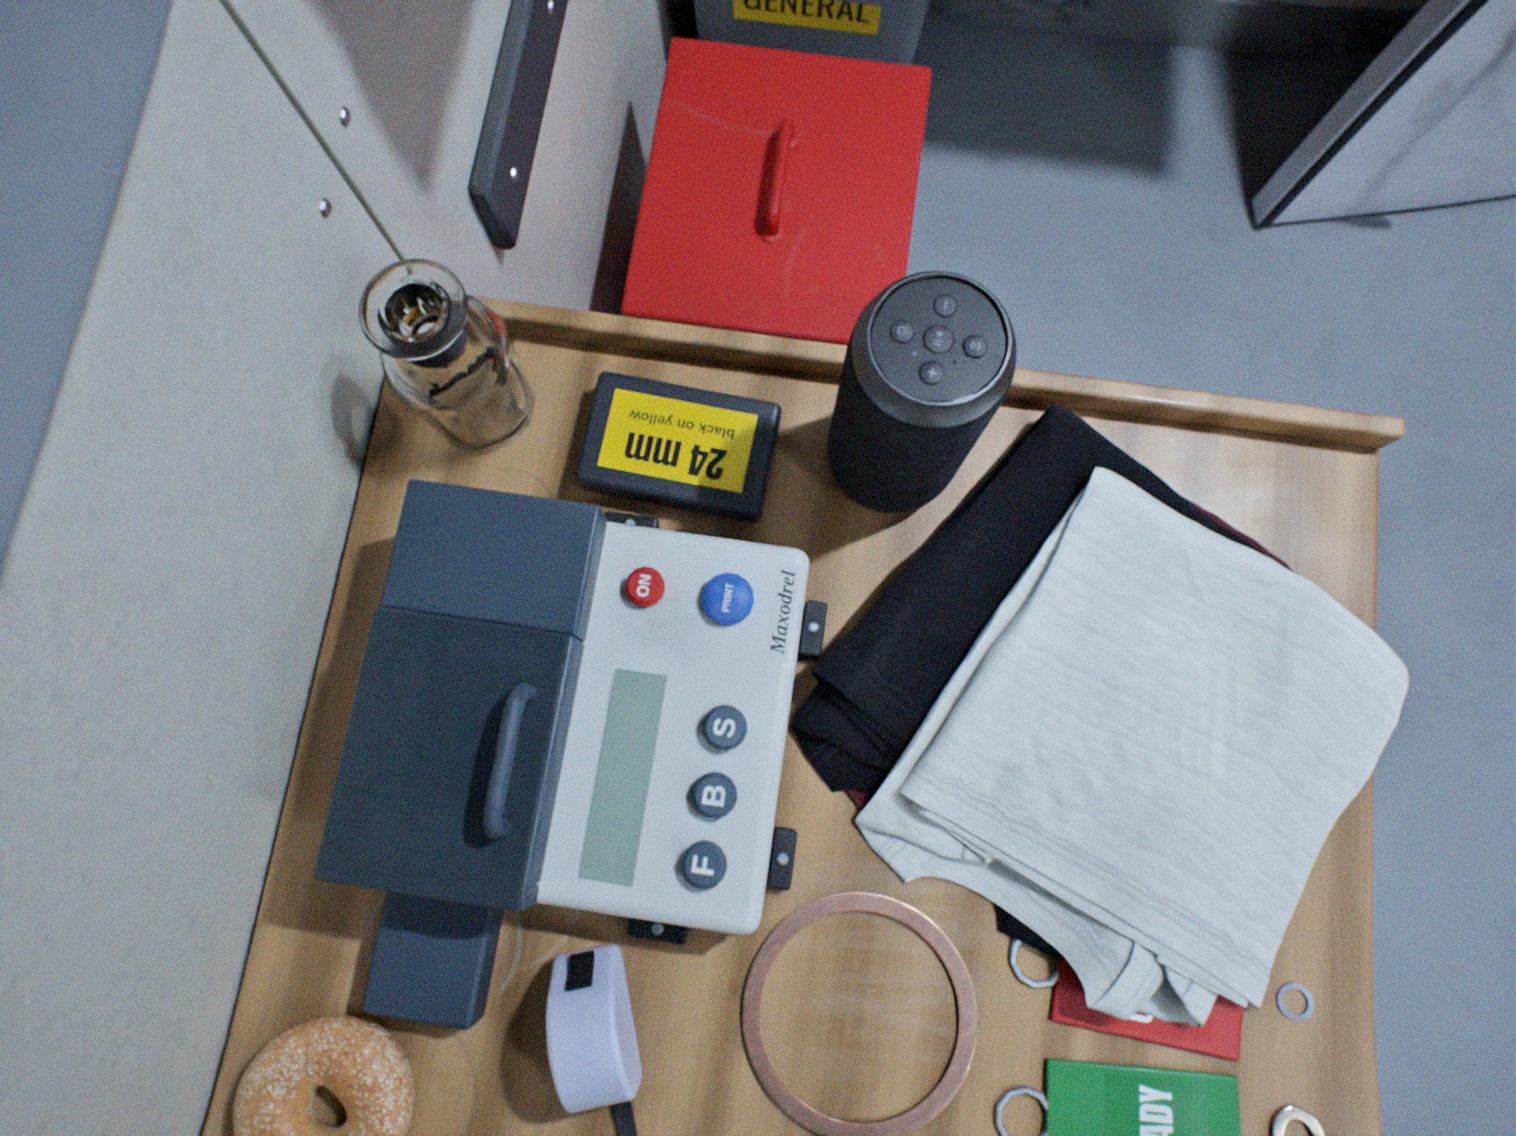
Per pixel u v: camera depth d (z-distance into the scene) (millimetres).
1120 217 1479
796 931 535
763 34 1250
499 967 536
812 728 546
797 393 602
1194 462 589
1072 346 1437
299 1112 505
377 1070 504
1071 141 1506
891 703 544
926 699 546
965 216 1483
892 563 579
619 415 574
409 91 593
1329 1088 519
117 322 377
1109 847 518
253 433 481
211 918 505
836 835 548
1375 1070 521
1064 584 543
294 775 559
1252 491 585
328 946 540
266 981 536
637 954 537
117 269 373
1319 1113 516
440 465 596
